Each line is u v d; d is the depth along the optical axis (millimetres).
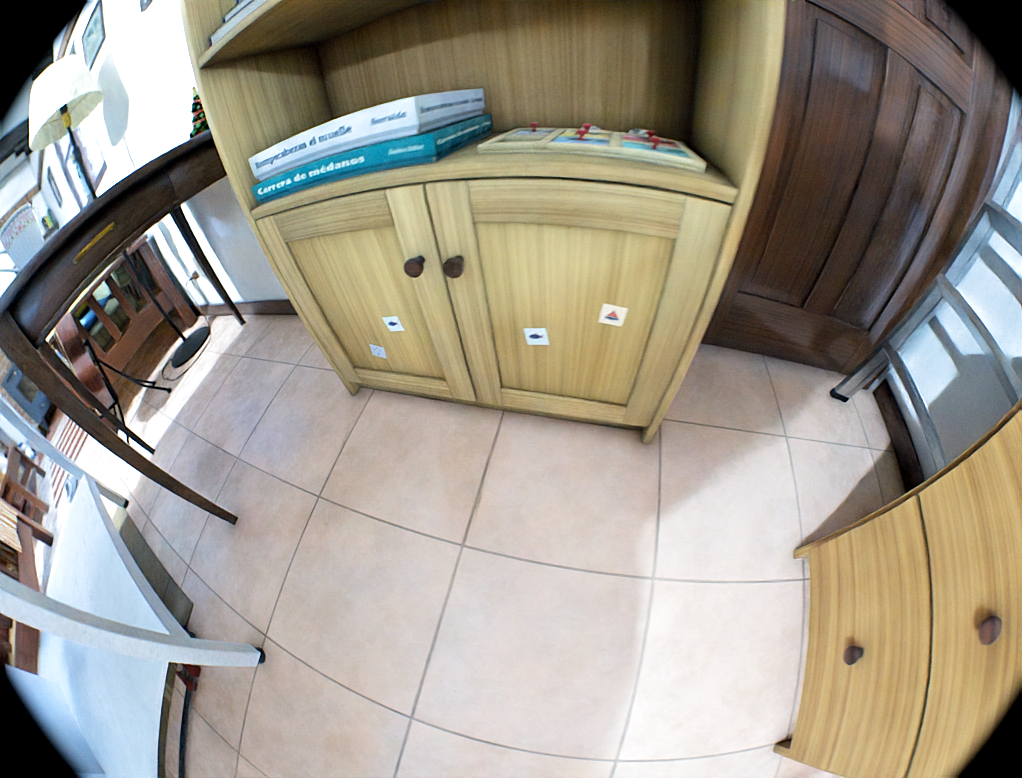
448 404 763
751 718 284
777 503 540
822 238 474
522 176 305
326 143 307
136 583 258
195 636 376
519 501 609
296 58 297
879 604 196
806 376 741
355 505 614
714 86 249
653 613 455
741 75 176
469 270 423
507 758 308
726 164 268
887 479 501
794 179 410
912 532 186
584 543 549
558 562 531
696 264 333
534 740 330
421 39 331
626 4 235
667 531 545
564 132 375
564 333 485
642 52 302
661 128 406
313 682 376
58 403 154
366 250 430
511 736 337
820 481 548
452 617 477
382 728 335
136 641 142
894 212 323
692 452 641
